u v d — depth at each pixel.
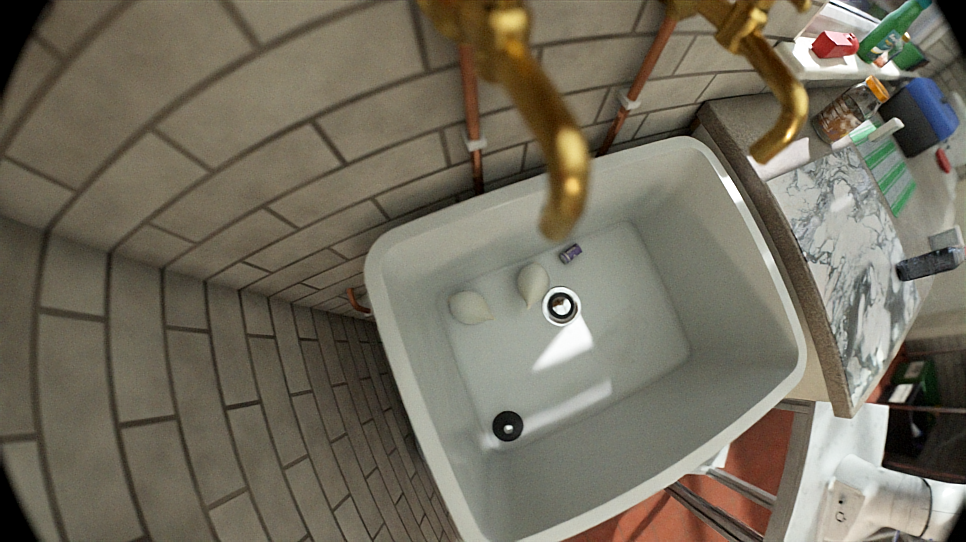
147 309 0.222
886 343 0.287
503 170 0.422
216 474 0.233
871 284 0.313
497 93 0.271
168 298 0.258
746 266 0.395
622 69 0.286
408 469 0.758
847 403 0.274
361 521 0.446
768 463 1.025
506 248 0.540
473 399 0.585
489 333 0.617
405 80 0.217
